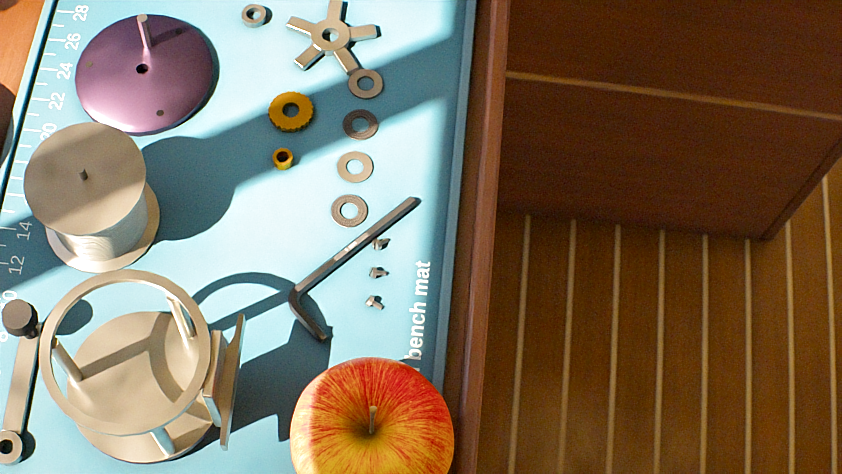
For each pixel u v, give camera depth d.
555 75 1.262
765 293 1.577
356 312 0.595
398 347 0.589
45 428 0.559
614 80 1.260
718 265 1.589
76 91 0.629
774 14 1.113
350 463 0.497
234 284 0.597
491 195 0.614
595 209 1.563
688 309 1.560
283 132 0.633
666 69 1.228
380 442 0.507
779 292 1.579
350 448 0.502
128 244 0.589
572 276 1.568
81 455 0.555
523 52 1.226
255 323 0.589
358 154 0.629
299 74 0.648
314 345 0.587
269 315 0.591
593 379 1.512
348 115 0.638
